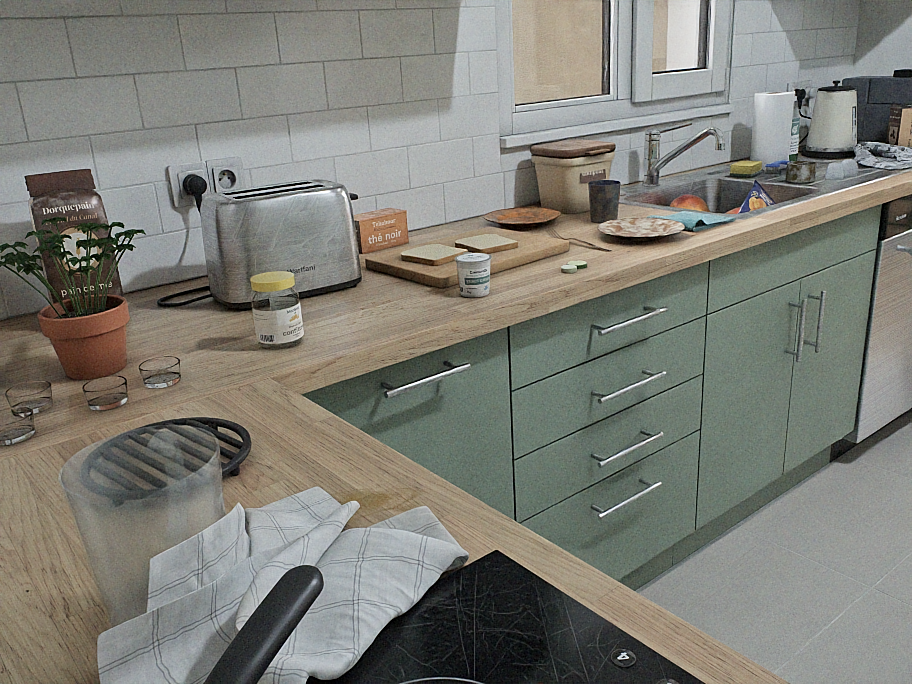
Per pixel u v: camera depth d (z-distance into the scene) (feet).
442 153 6.540
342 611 2.020
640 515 6.177
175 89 5.124
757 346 6.668
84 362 3.791
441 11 6.216
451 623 2.065
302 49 5.589
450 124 6.522
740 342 6.487
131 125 5.011
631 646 1.954
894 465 8.538
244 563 2.215
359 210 6.180
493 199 6.994
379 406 4.348
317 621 2.021
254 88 5.442
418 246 5.716
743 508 7.626
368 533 2.301
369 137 6.087
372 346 4.070
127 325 4.602
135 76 4.958
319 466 2.923
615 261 5.337
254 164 5.569
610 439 5.710
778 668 5.937
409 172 6.386
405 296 4.845
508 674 1.889
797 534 7.477
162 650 1.985
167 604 1.976
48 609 2.237
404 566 2.170
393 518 2.511
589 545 5.854
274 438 3.154
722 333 6.290
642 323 5.623
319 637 1.972
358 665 1.942
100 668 1.866
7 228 4.719
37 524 2.655
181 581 1.995
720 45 8.384
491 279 5.091
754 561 7.135
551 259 5.472
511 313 4.623
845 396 7.943
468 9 6.367
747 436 6.918
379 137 6.138
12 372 3.990
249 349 4.120
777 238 6.464
